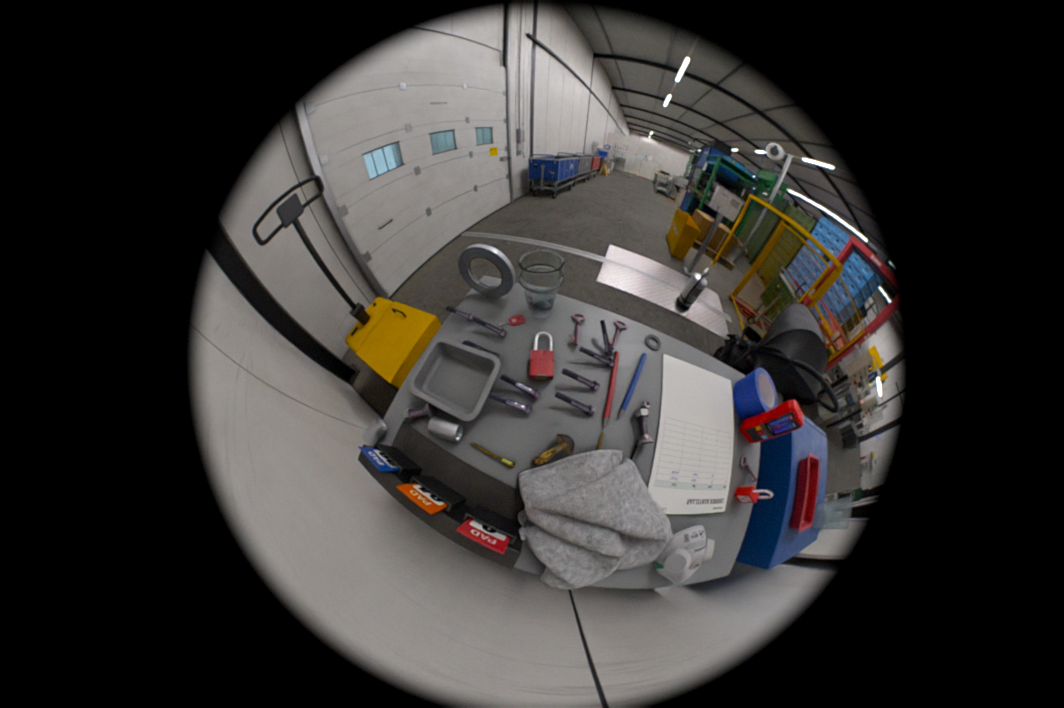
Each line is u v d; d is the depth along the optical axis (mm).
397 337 806
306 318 765
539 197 3135
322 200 432
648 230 2618
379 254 1281
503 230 2284
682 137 7246
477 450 261
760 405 227
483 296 405
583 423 287
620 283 1792
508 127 1539
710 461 245
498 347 345
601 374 326
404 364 759
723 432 269
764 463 261
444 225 1906
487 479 238
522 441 272
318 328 923
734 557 126
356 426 604
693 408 294
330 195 452
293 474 104
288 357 396
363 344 782
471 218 2278
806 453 161
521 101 1264
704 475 234
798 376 384
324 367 867
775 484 188
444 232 1972
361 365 1268
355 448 435
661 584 140
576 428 283
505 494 230
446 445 260
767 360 579
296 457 143
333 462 264
